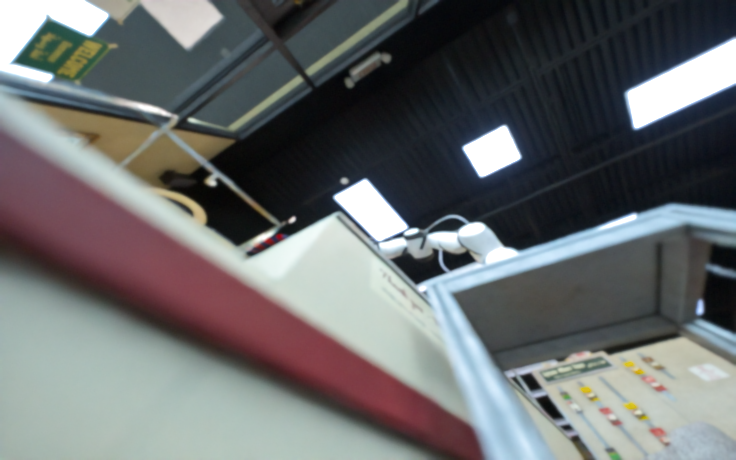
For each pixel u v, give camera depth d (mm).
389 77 2808
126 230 129
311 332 193
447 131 3349
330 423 173
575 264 360
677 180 3810
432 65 2931
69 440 84
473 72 2977
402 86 3016
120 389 101
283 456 134
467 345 277
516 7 2655
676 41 2835
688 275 376
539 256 379
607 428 2085
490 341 524
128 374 106
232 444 120
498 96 2665
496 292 440
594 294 447
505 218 4099
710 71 2449
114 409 97
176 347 128
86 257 107
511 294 443
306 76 1790
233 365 145
